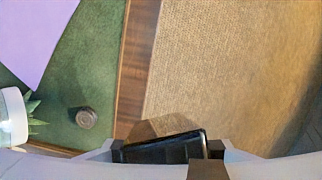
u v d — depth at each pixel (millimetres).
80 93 322
